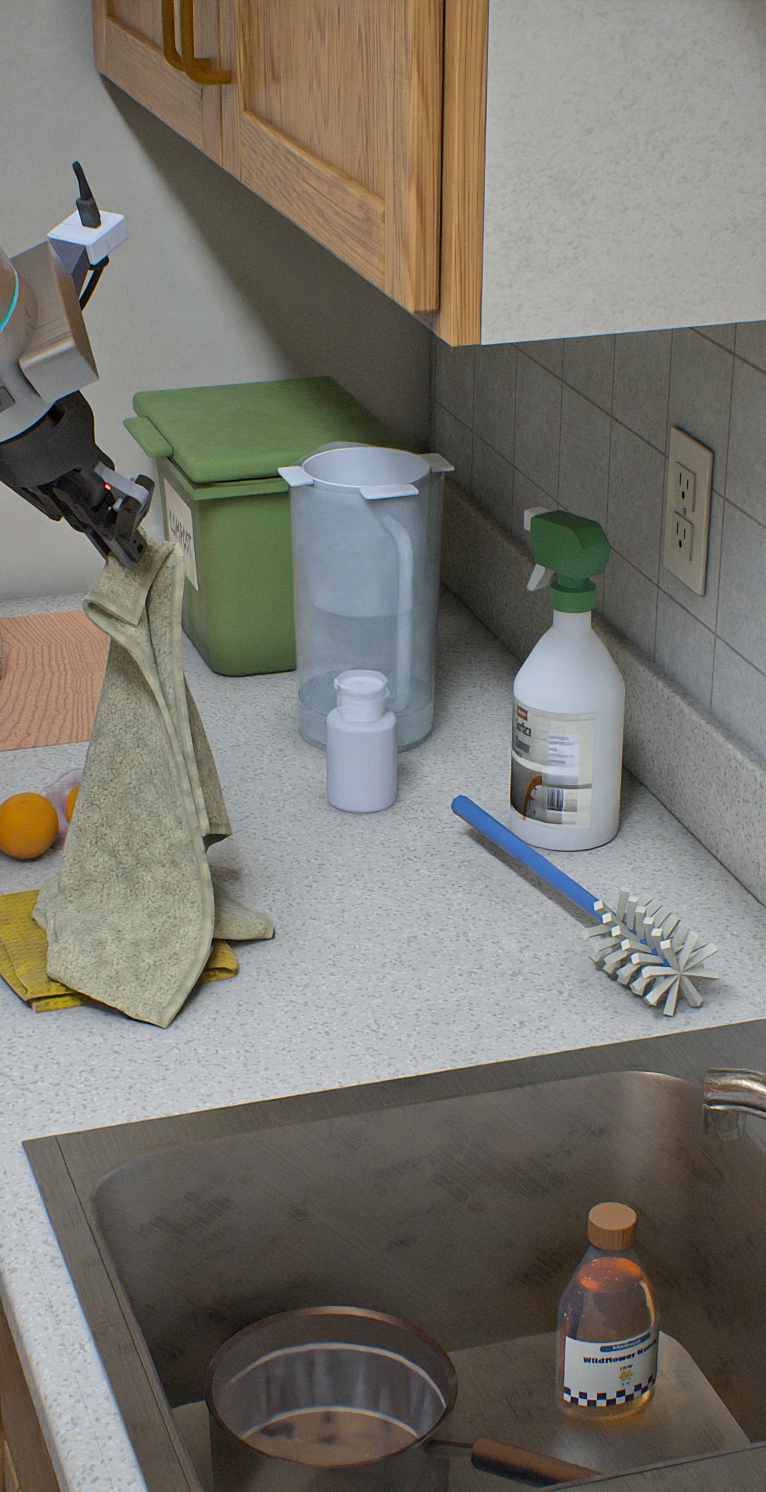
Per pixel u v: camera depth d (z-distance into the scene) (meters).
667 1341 1.754
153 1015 1.767
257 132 1.828
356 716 2.049
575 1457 1.653
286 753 2.179
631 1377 1.674
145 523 2.518
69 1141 1.633
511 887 1.956
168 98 2.063
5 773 2.141
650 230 1.562
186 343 2.458
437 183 1.529
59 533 2.496
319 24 1.684
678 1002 1.798
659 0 1.507
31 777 2.134
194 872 1.796
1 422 1.561
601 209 1.547
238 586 2.283
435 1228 1.708
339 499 2.088
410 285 1.550
